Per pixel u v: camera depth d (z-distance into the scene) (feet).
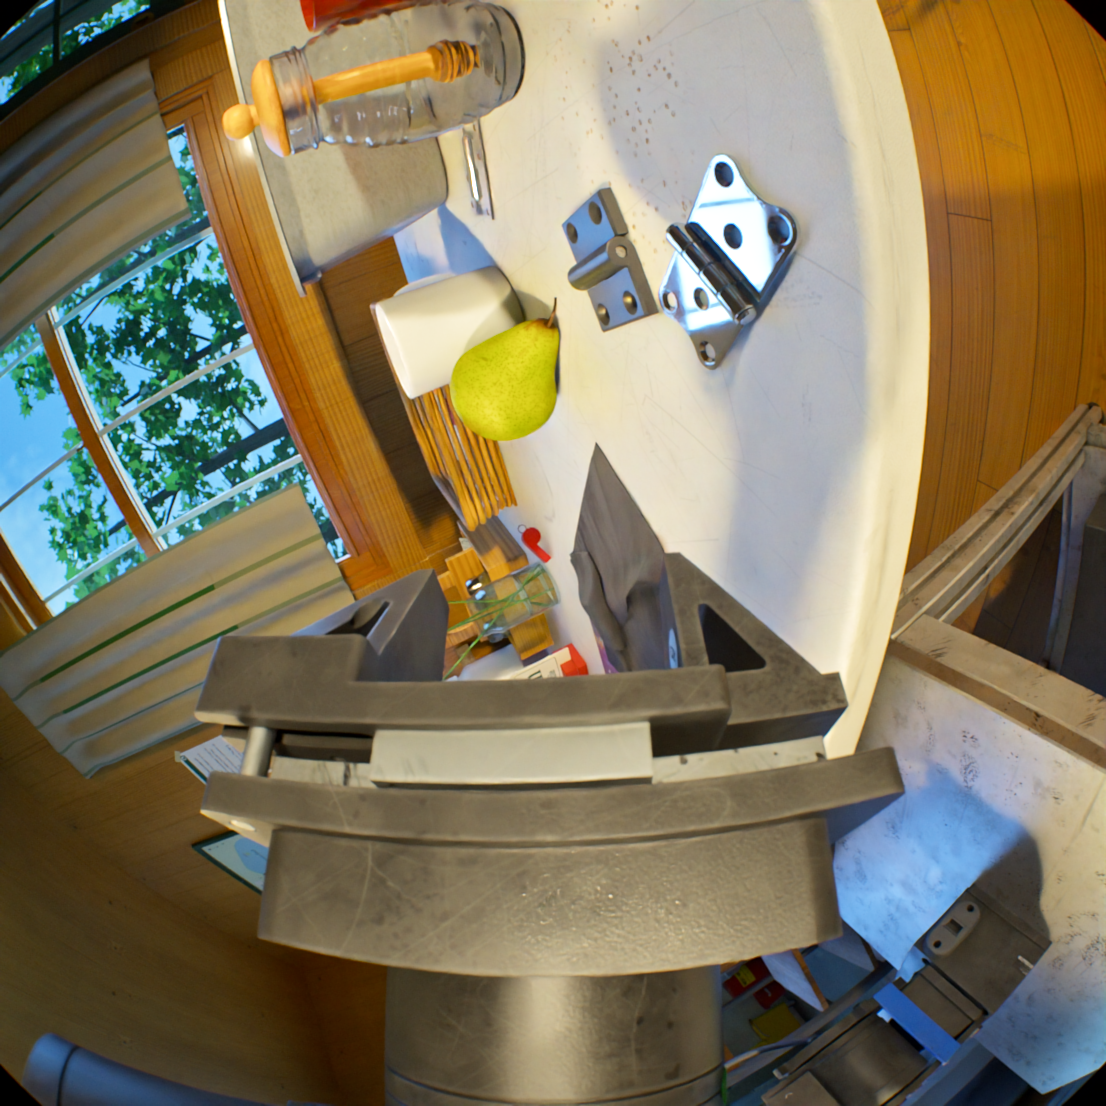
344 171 1.090
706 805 0.204
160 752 4.155
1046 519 2.053
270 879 0.202
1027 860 0.644
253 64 0.799
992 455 2.289
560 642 2.757
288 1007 5.785
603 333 0.946
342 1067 5.409
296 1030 5.463
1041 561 2.163
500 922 0.188
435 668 0.406
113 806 4.119
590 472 1.315
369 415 3.775
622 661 1.691
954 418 2.454
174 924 4.795
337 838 0.216
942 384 2.434
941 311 2.205
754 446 0.703
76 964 2.618
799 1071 0.610
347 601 4.065
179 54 1.772
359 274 3.263
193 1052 3.205
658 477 1.012
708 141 0.478
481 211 1.175
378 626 0.334
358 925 0.187
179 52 1.761
